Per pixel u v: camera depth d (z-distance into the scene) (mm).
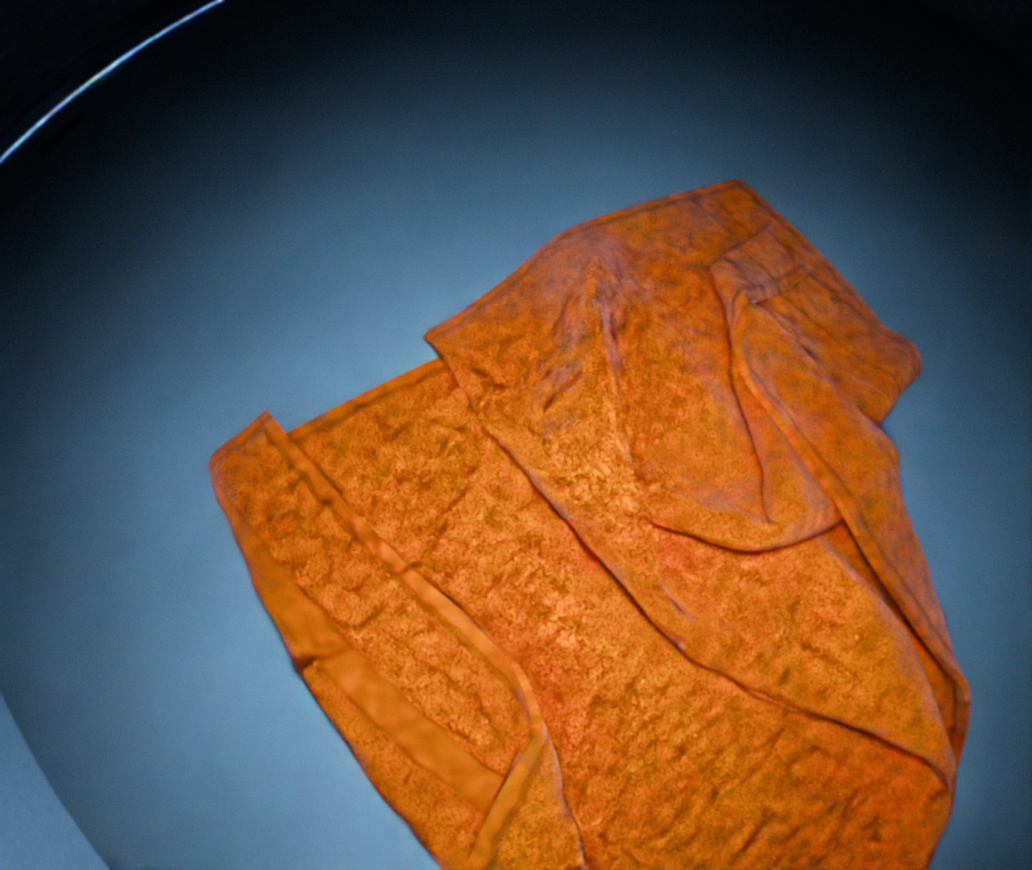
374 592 203
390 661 187
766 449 198
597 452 190
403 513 224
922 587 165
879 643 147
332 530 217
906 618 177
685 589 191
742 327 221
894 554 175
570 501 197
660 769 163
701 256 291
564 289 254
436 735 171
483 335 258
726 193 323
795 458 192
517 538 215
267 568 201
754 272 257
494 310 268
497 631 196
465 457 235
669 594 184
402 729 171
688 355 247
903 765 133
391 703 177
